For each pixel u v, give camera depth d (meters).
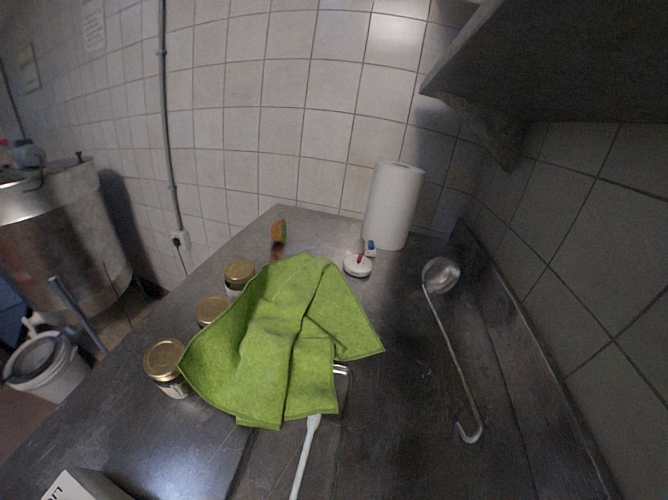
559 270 0.230
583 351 0.160
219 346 0.221
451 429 0.201
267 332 0.266
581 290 0.185
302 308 0.317
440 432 0.199
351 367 0.272
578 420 0.126
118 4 0.367
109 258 0.692
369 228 0.552
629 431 0.083
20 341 0.503
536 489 0.125
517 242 0.344
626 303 0.124
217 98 0.558
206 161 0.685
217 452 0.151
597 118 0.154
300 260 0.458
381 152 0.581
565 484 0.102
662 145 0.093
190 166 0.706
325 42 0.439
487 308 0.372
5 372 0.346
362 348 0.299
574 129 0.208
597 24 0.054
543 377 0.191
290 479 0.144
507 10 0.079
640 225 0.119
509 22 0.090
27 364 0.436
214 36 0.446
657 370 0.080
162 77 0.513
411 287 0.440
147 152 0.701
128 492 0.093
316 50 0.454
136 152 0.709
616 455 0.083
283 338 0.255
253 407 0.185
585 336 0.164
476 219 0.534
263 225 0.573
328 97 0.523
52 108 0.630
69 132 0.704
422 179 0.475
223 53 0.476
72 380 0.550
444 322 0.364
